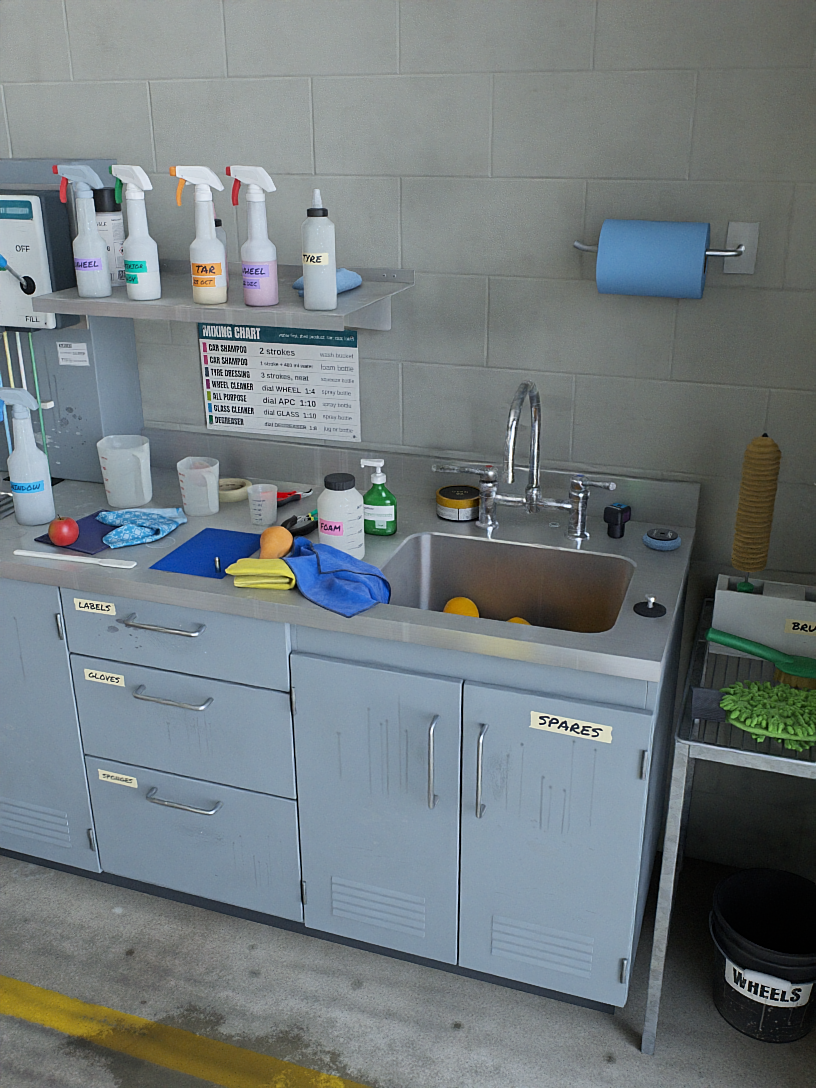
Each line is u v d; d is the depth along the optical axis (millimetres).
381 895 2157
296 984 2259
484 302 2294
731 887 2205
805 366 2119
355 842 2128
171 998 2224
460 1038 2124
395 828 2079
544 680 1866
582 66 2055
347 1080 2032
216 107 2335
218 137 2359
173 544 2228
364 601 1949
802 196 2009
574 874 1973
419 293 2336
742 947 2041
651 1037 2063
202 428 2655
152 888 2505
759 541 1985
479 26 2091
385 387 2446
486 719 1912
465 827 2019
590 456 2341
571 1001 2196
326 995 2230
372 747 2024
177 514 2379
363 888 2162
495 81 2119
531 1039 2120
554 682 1861
